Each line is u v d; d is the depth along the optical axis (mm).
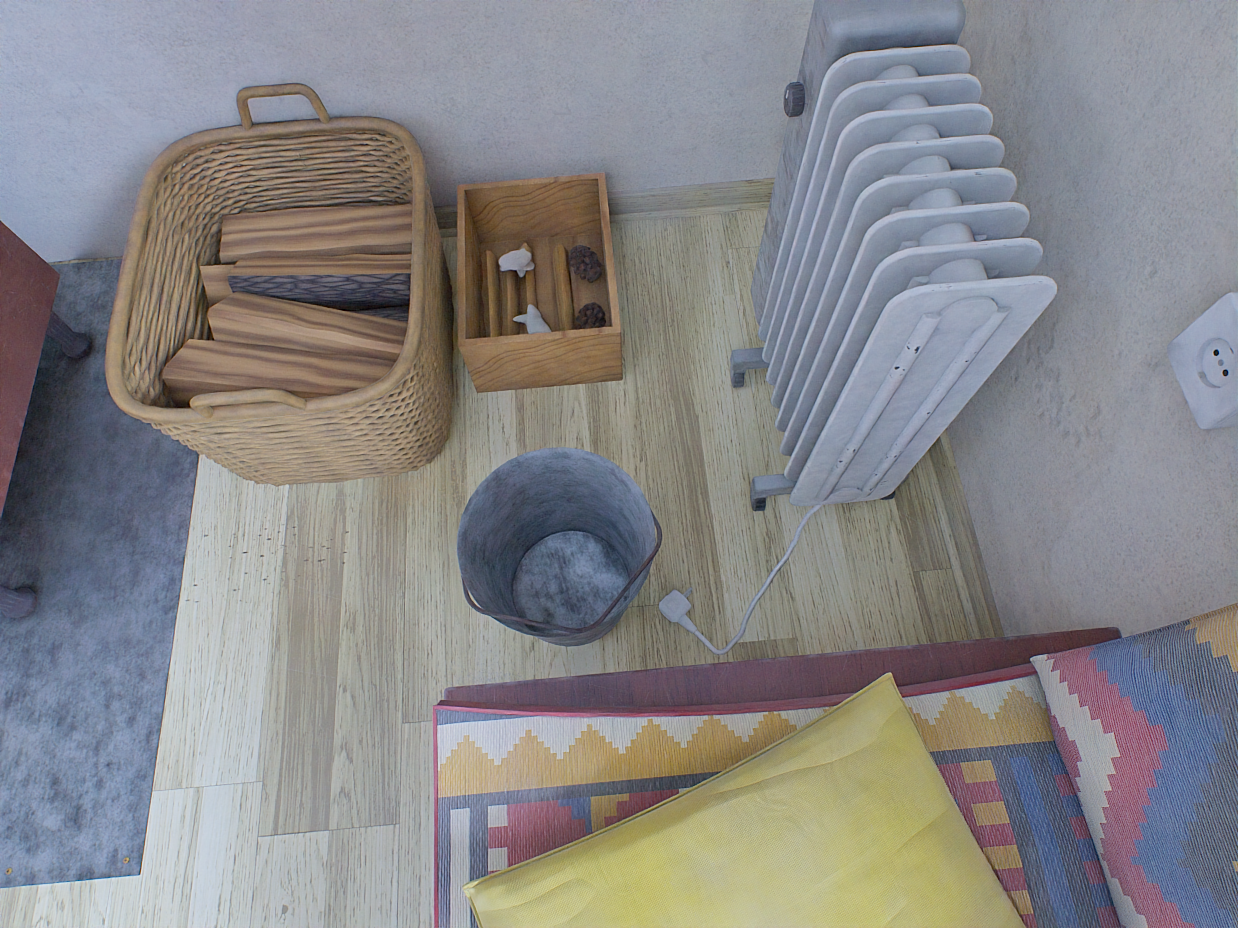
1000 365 1031
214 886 1035
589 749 692
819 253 859
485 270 1381
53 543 1229
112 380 1000
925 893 543
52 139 1211
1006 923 545
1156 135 717
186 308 1202
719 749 686
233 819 1067
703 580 1183
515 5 1074
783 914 533
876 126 745
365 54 1123
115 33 1061
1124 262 775
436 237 1206
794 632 1148
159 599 1188
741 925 532
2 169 1256
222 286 1239
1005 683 711
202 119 1201
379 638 1161
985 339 723
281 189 1276
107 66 1105
